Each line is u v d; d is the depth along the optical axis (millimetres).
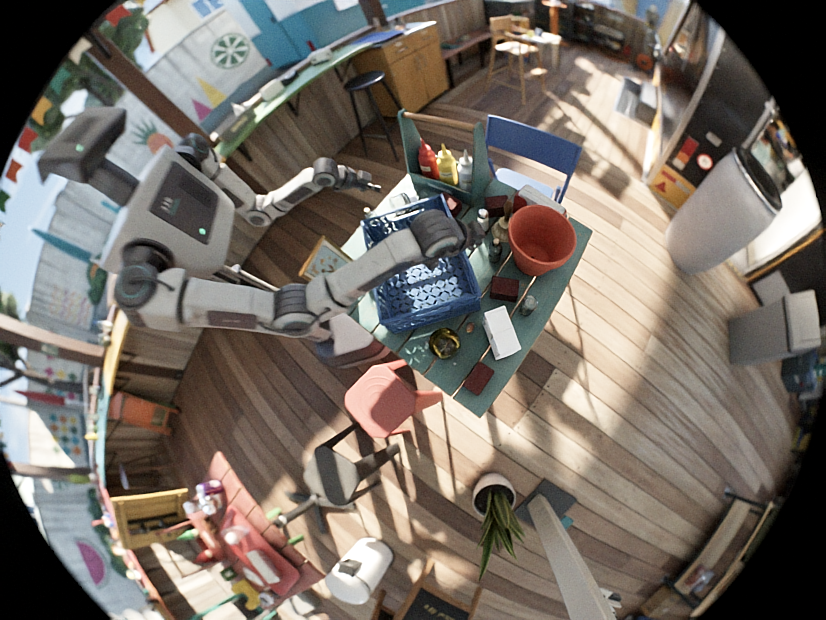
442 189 787
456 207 747
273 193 684
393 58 1375
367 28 1306
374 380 1007
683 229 902
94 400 1033
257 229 2009
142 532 634
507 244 715
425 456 1272
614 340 1151
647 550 605
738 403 636
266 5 1423
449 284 720
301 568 568
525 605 746
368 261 421
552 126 1652
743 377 662
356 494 1068
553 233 599
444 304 585
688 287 1030
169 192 324
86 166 126
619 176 1372
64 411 2340
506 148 897
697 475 654
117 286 232
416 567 1048
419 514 1171
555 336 1264
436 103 2078
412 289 745
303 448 1459
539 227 620
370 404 983
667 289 1092
